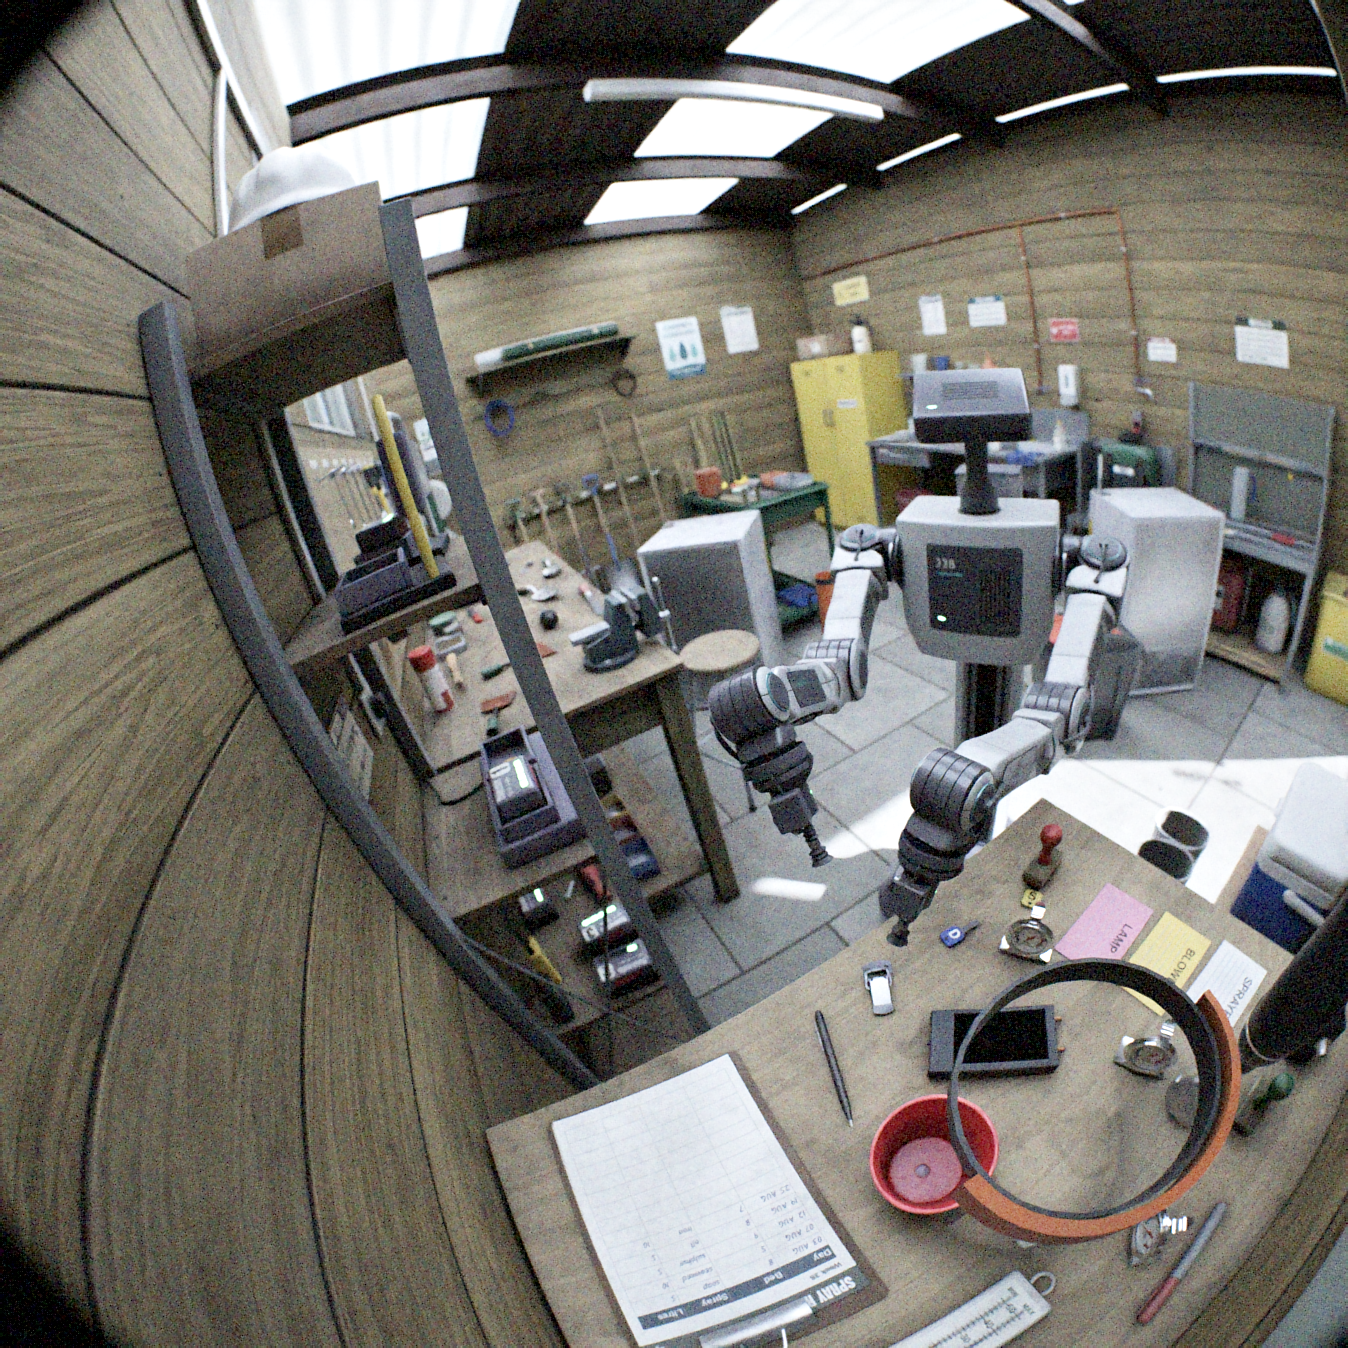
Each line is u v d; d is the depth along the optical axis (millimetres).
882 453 3848
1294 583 1953
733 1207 359
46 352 142
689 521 2766
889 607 3427
